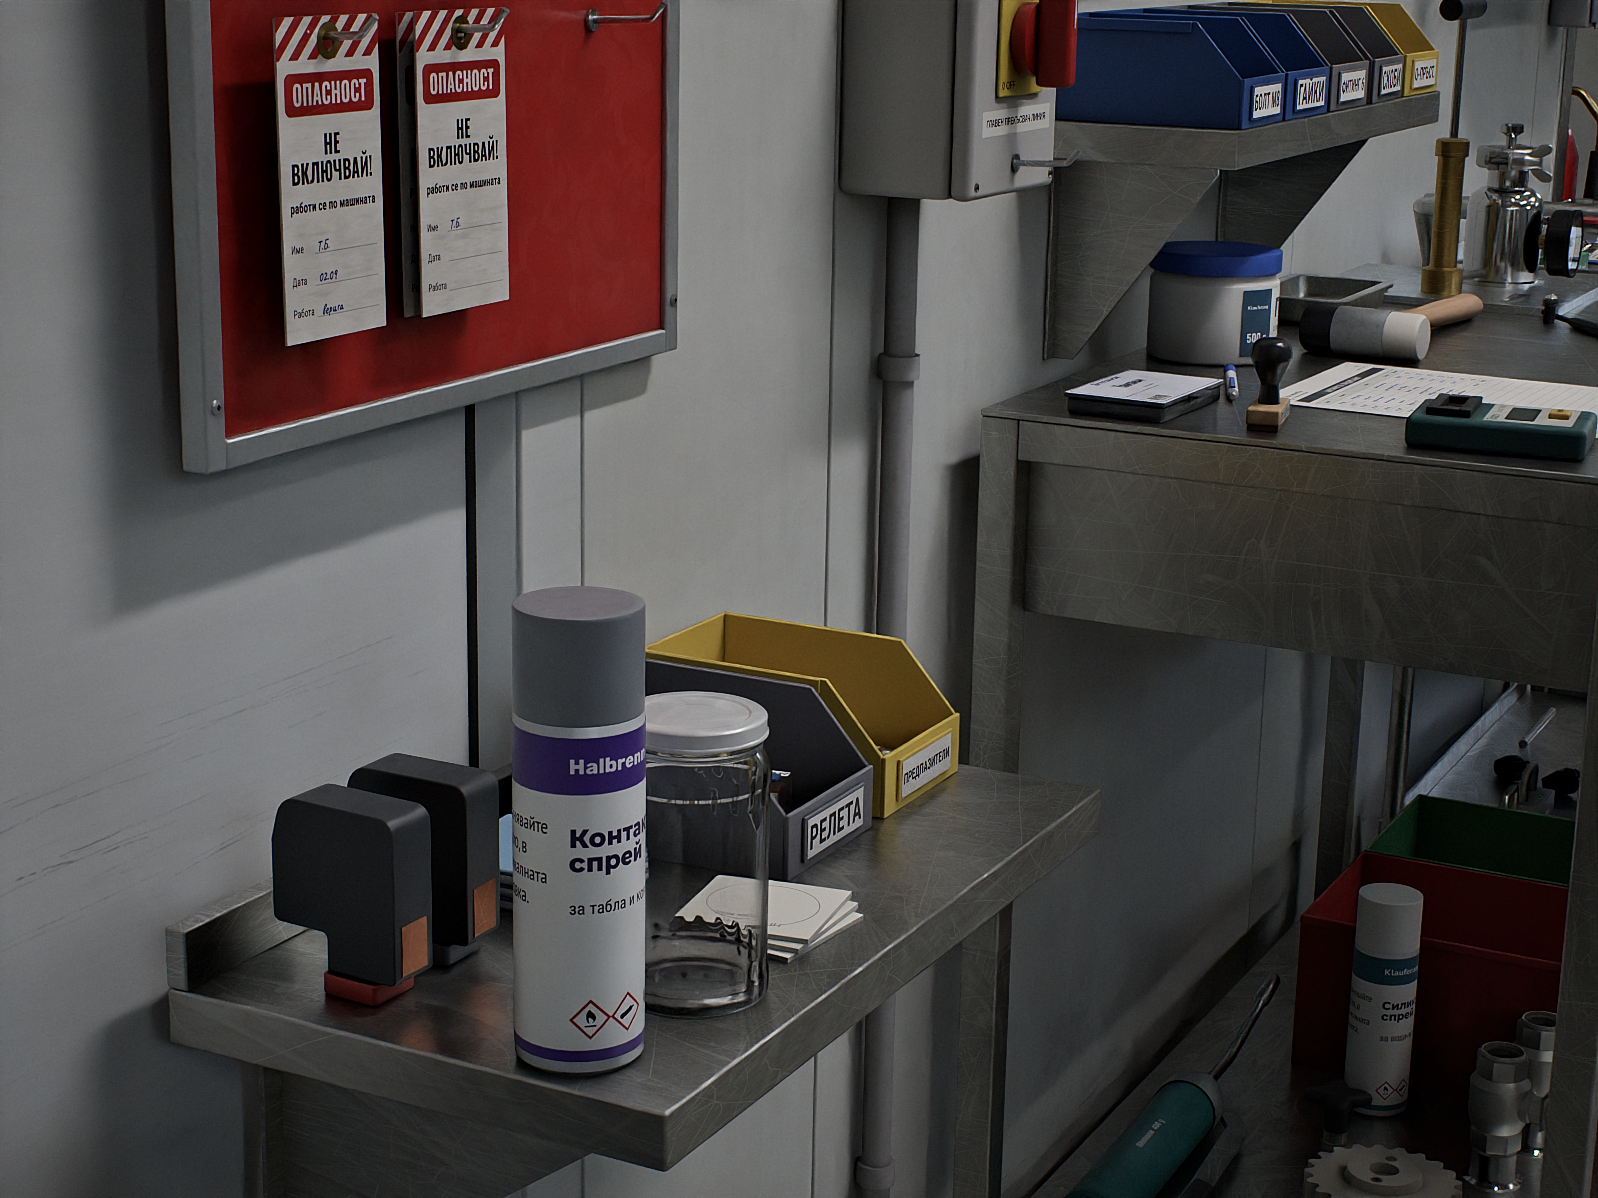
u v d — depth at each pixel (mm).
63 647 1197
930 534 1964
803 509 1776
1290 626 1906
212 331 1198
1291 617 1904
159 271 1220
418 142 1289
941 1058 2118
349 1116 1323
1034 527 1982
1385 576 1866
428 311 1312
